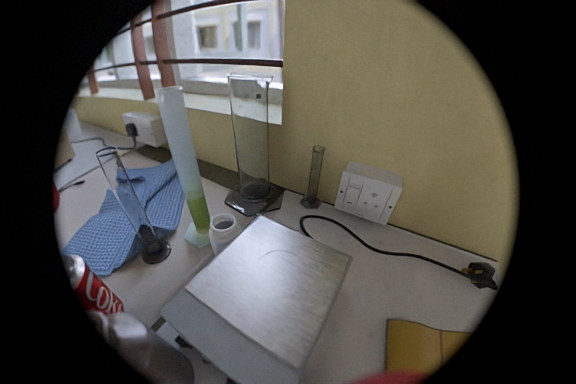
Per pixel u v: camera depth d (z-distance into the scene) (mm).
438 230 371
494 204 294
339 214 429
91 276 187
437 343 221
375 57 276
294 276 231
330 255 255
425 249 358
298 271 236
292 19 297
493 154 261
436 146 300
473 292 283
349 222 411
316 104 358
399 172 352
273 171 492
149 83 578
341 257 254
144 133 598
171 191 466
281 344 174
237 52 948
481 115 246
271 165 485
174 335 233
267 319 192
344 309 272
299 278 229
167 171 507
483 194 297
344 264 245
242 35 937
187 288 212
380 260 339
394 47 258
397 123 312
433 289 294
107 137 738
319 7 271
